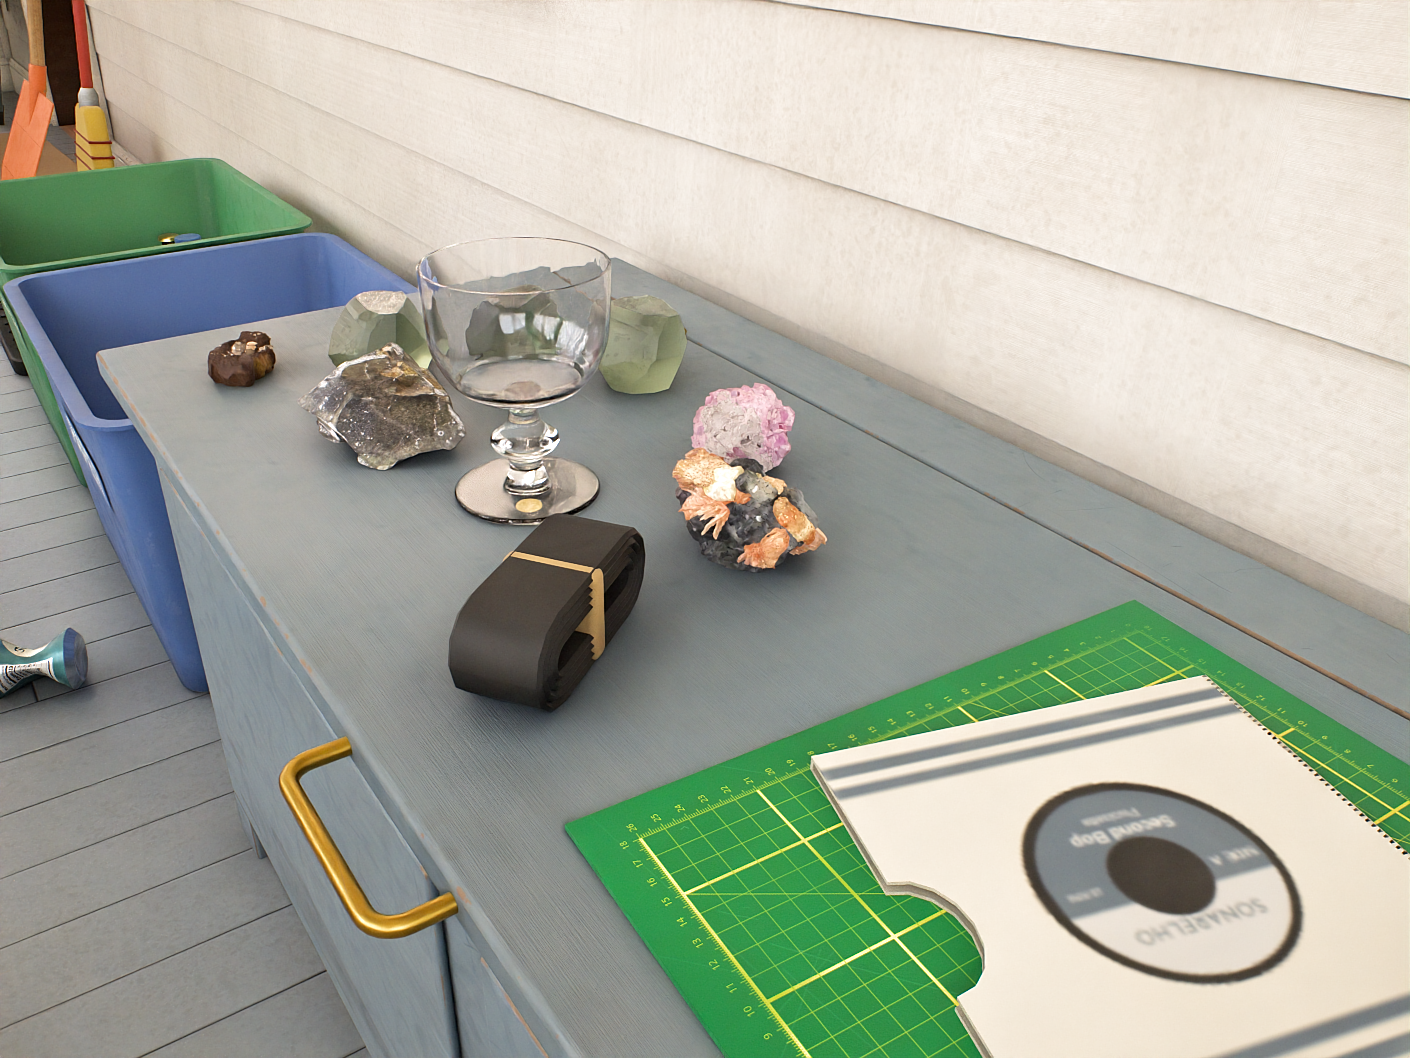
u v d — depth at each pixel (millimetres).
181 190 1945
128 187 1897
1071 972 358
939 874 393
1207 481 647
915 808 421
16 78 4292
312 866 740
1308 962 362
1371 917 378
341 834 628
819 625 538
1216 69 584
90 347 1447
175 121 2455
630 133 1040
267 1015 883
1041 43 665
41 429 1785
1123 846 405
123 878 1000
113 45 2774
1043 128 677
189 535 789
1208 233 607
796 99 843
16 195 1810
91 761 1129
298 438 703
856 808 420
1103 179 652
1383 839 410
